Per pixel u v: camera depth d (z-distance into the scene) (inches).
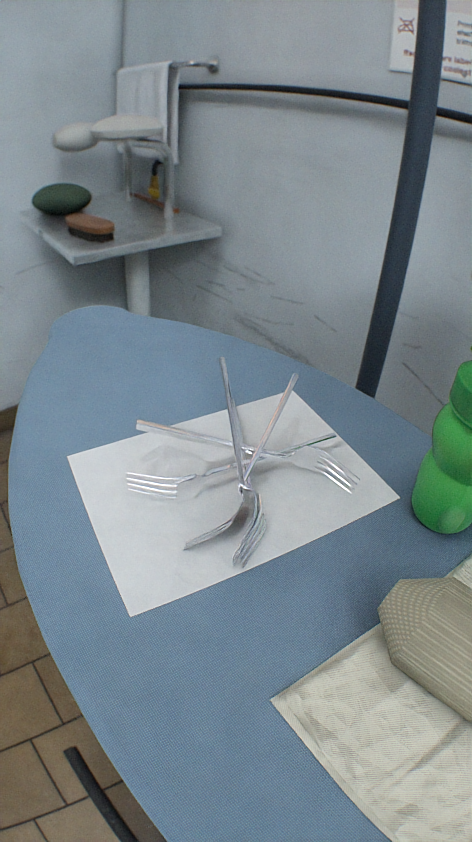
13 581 50.55
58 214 46.93
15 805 30.22
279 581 13.17
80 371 20.99
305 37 27.72
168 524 14.60
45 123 49.18
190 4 35.07
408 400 34.43
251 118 36.32
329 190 33.05
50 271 62.05
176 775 8.72
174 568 13.34
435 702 10.07
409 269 30.10
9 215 53.74
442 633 9.54
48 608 11.95
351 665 11.03
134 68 42.32
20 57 41.48
